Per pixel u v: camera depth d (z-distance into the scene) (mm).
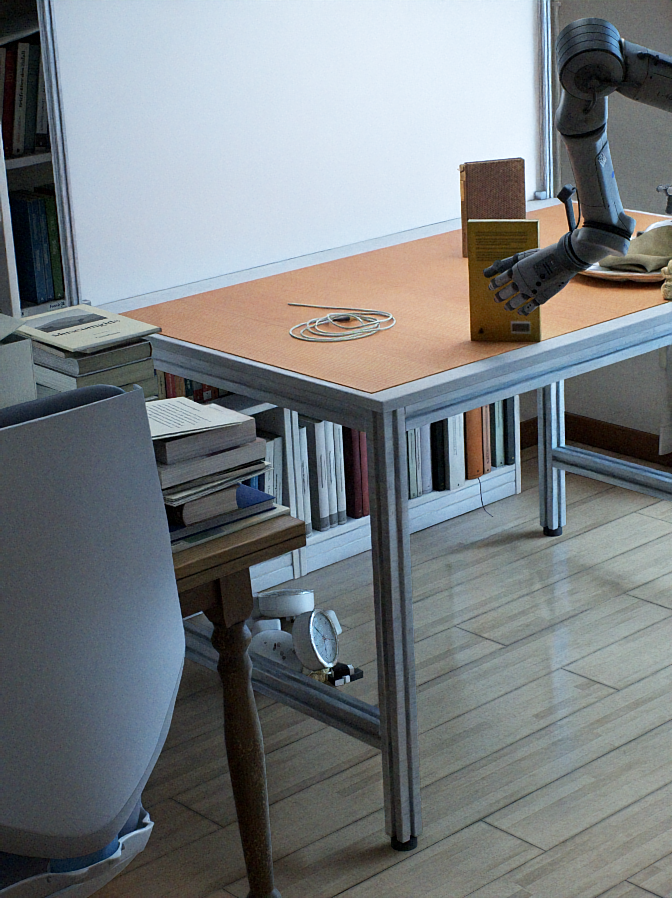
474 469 4758
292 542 2698
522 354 3206
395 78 4038
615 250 2981
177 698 3880
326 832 3350
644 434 5062
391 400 3011
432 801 3433
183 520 2634
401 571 3128
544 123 4337
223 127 3772
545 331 3324
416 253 3932
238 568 2641
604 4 4822
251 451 2699
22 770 1805
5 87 3688
